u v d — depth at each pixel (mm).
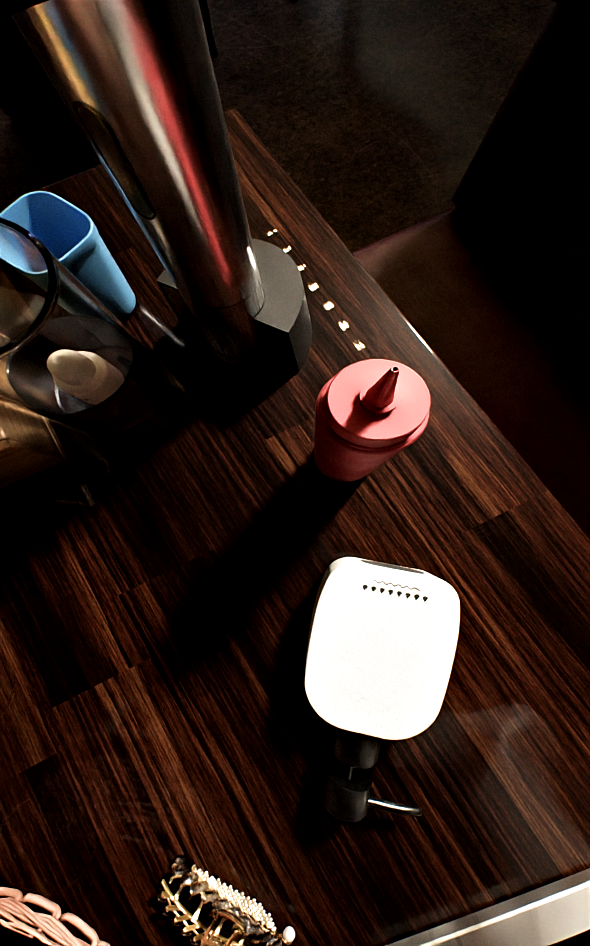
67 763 302
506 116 553
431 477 334
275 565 325
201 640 315
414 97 1337
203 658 313
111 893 286
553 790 289
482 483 332
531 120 530
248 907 282
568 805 288
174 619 319
